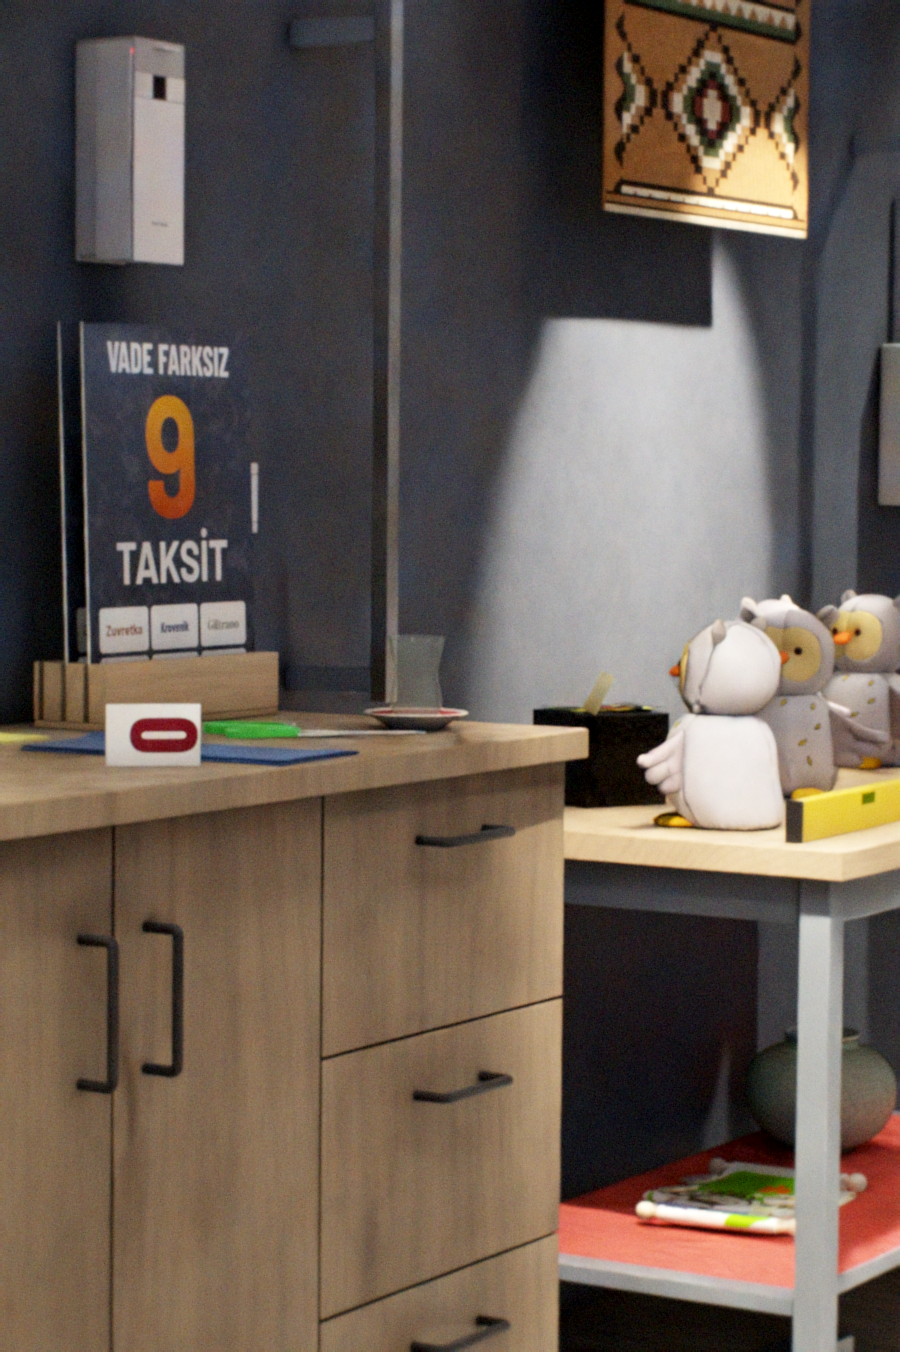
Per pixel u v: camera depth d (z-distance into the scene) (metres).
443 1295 3.484
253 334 3.979
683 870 4.061
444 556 4.364
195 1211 3.104
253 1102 3.176
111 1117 2.994
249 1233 3.180
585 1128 4.750
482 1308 3.553
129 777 3.038
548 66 4.534
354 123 4.142
